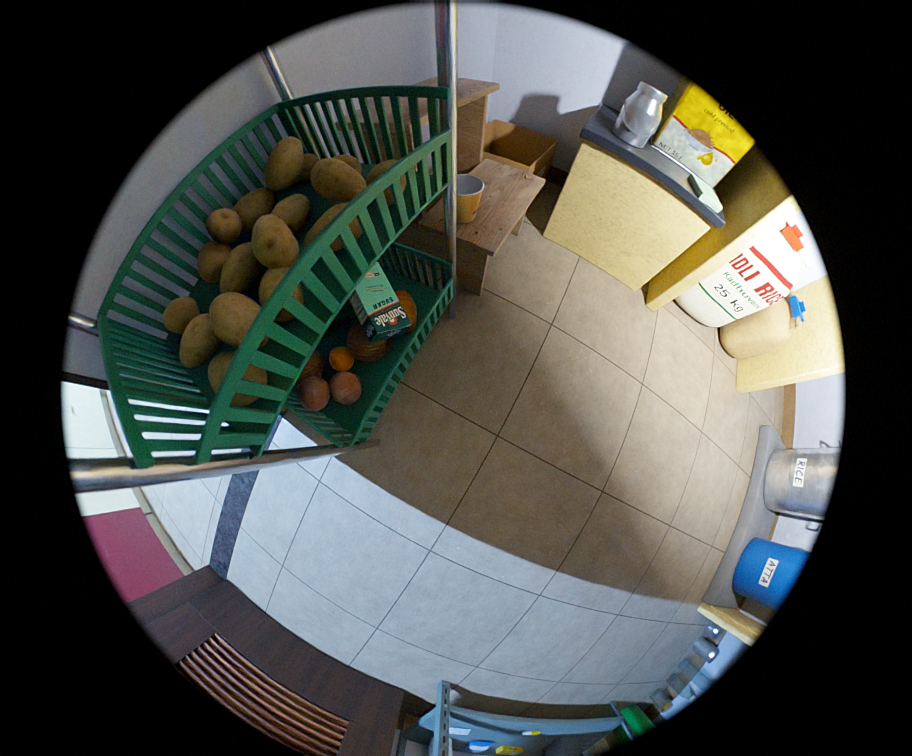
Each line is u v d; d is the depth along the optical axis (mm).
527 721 355
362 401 522
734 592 439
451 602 572
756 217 212
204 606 373
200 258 184
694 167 297
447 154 203
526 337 702
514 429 659
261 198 209
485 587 581
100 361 122
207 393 202
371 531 612
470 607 568
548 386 678
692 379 679
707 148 224
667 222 426
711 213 300
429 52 244
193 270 216
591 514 613
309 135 228
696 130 206
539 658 518
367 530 612
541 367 687
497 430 659
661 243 496
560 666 504
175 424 124
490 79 456
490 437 656
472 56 320
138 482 69
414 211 231
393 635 546
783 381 419
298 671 382
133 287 144
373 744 226
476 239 479
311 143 232
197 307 206
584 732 304
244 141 159
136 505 490
